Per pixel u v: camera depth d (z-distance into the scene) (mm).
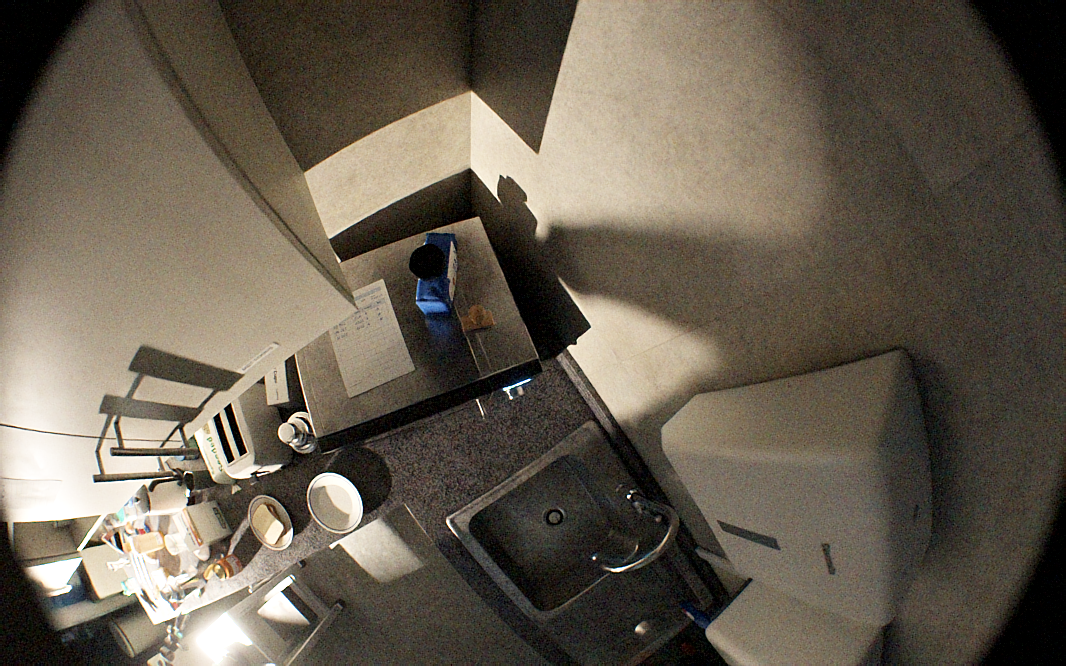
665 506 635
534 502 990
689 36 172
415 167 627
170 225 113
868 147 110
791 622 304
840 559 146
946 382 105
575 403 922
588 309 649
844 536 140
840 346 212
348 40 278
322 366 570
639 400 666
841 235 169
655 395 594
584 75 297
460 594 1449
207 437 611
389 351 596
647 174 326
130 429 174
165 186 92
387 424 567
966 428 83
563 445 884
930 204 83
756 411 276
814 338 239
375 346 593
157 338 159
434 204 793
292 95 299
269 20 169
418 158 608
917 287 118
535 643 708
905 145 81
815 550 176
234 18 129
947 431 105
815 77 113
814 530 174
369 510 757
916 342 131
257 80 235
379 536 1473
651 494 862
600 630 745
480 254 678
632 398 692
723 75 176
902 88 58
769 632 321
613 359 673
